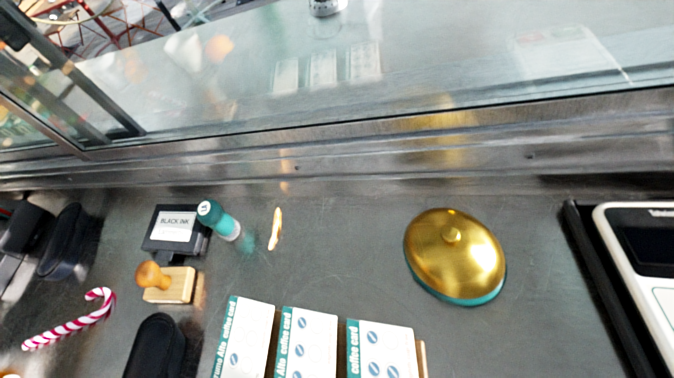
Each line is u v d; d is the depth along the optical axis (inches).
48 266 19.74
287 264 14.81
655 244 9.17
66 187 23.75
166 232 18.27
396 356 10.51
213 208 15.26
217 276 15.92
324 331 11.79
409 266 12.29
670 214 9.45
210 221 15.13
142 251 18.94
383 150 12.91
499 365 10.02
